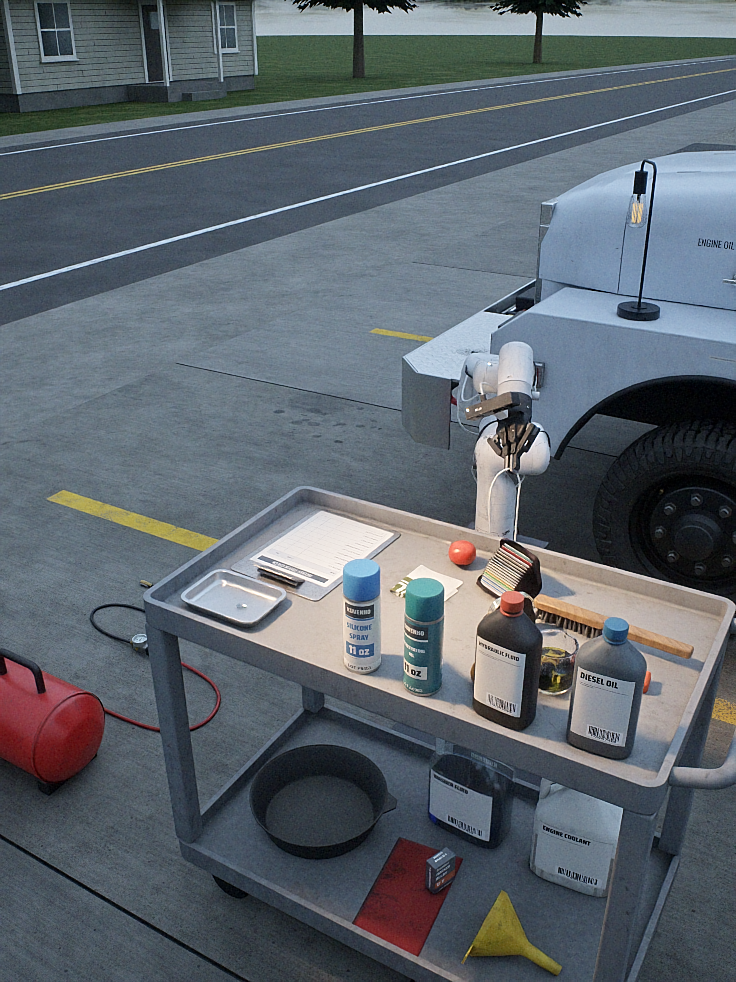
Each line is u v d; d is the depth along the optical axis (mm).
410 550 1977
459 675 1596
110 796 2409
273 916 2078
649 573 3078
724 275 2868
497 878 1984
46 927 2049
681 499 2944
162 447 4412
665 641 1606
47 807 2373
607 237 3024
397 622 1739
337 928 1849
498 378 1994
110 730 2638
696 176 3057
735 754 1339
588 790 1362
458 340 3412
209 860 1998
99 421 4709
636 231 2955
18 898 2119
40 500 3927
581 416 2948
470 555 1887
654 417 3435
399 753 2333
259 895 1951
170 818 2342
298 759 2240
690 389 3251
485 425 2276
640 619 1741
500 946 1765
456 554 1886
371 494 3958
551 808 1900
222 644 1670
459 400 2335
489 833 2025
